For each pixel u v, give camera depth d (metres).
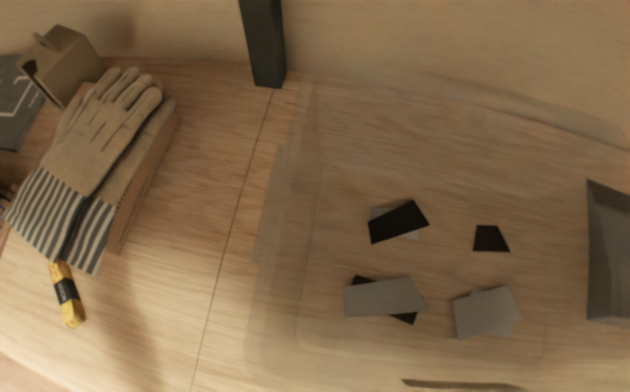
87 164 0.337
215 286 0.378
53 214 0.312
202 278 0.379
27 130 0.454
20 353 0.330
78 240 0.318
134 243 0.393
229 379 0.337
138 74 0.393
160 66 0.502
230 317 0.363
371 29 0.437
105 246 0.325
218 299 0.370
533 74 0.431
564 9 0.320
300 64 0.530
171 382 0.333
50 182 0.329
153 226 0.402
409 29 0.422
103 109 0.362
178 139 0.449
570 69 0.398
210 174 0.429
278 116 0.463
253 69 0.450
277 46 0.411
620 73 0.367
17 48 0.560
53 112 0.473
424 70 0.486
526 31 0.369
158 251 0.390
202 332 0.356
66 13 0.465
